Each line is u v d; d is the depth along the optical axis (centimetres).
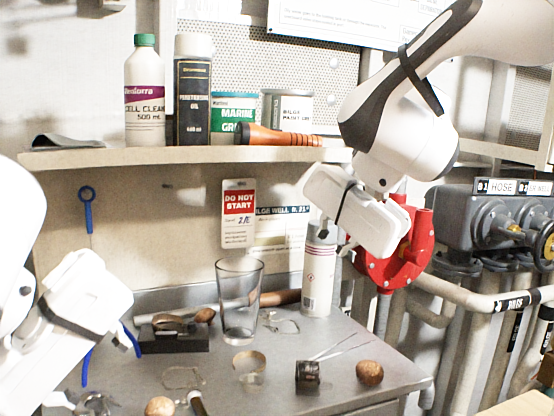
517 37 48.0
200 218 94.1
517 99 151.2
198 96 74.2
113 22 93.2
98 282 49.3
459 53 52.1
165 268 95.0
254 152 81.8
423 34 53.7
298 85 115.9
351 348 89.1
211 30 100.8
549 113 115.3
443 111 62.5
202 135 77.4
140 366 79.7
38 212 36.4
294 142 87.1
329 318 102.0
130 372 77.7
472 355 150.9
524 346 169.2
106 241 87.2
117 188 84.1
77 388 72.3
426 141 62.5
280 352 87.2
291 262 108.2
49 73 91.9
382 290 117.6
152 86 70.4
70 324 48.6
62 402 53.8
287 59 111.7
